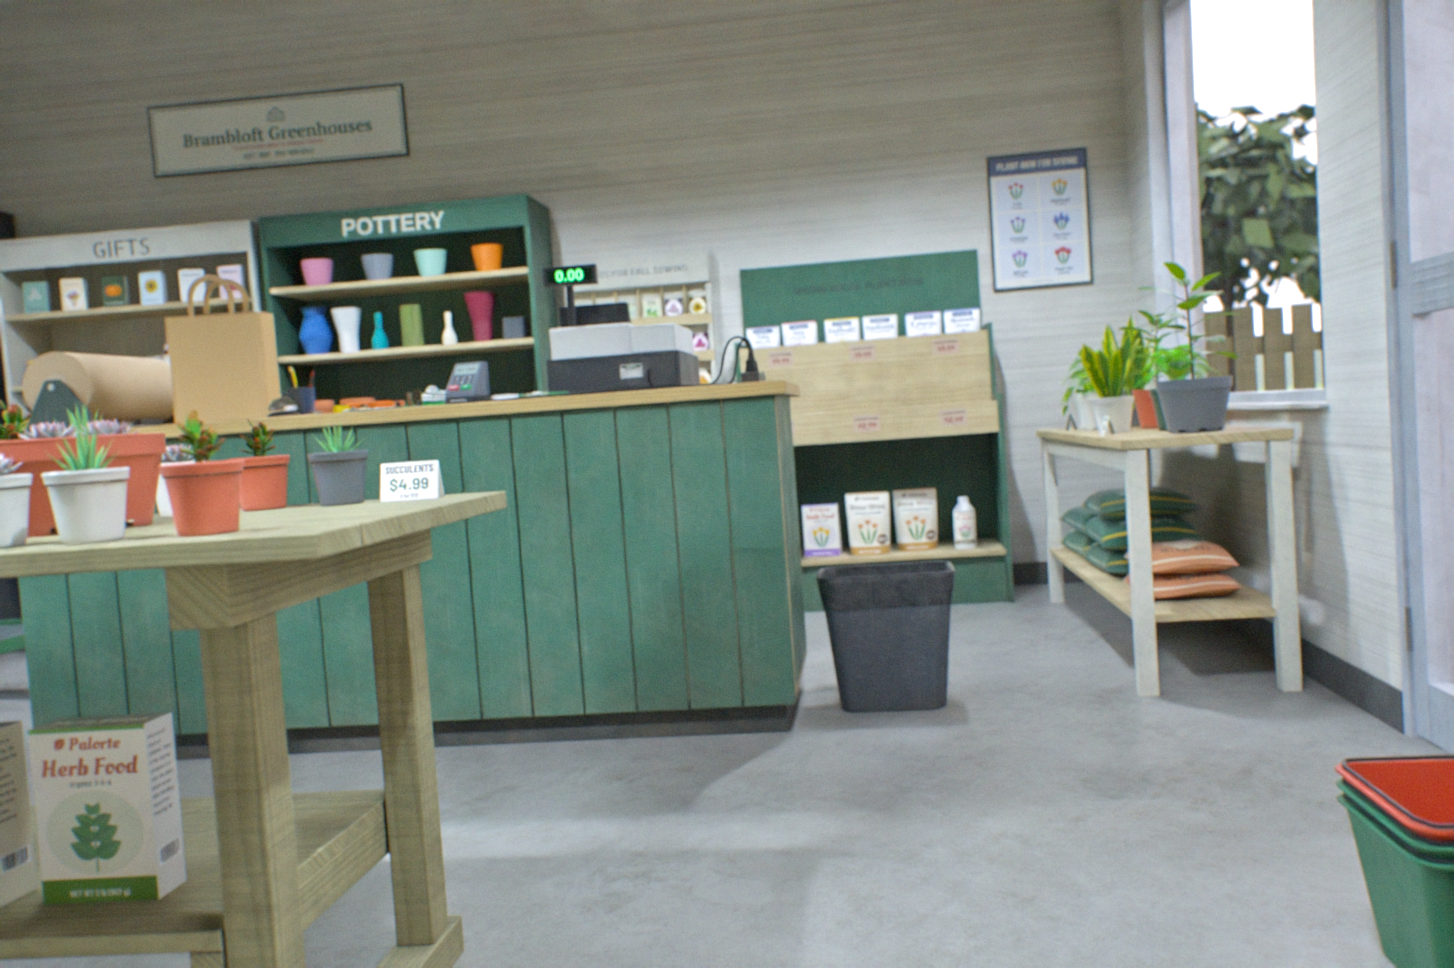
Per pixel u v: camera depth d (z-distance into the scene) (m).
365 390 6.079
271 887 1.499
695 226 5.875
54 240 5.856
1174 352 3.850
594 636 3.414
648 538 3.382
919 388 5.549
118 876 1.633
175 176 6.118
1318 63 3.294
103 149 6.163
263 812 1.493
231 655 1.485
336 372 6.089
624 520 3.386
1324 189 3.299
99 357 3.738
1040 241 5.694
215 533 1.462
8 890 1.662
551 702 3.439
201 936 1.510
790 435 3.837
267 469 1.991
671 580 3.382
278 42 6.036
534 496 3.409
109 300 5.929
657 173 5.879
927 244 5.766
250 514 1.899
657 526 3.377
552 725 3.488
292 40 6.028
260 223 5.704
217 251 5.780
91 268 6.189
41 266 5.875
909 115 5.739
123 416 3.830
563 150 5.920
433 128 5.981
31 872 1.701
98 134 6.161
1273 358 5.924
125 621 3.557
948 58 5.706
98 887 1.637
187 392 3.662
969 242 5.745
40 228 6.222
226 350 3.650
